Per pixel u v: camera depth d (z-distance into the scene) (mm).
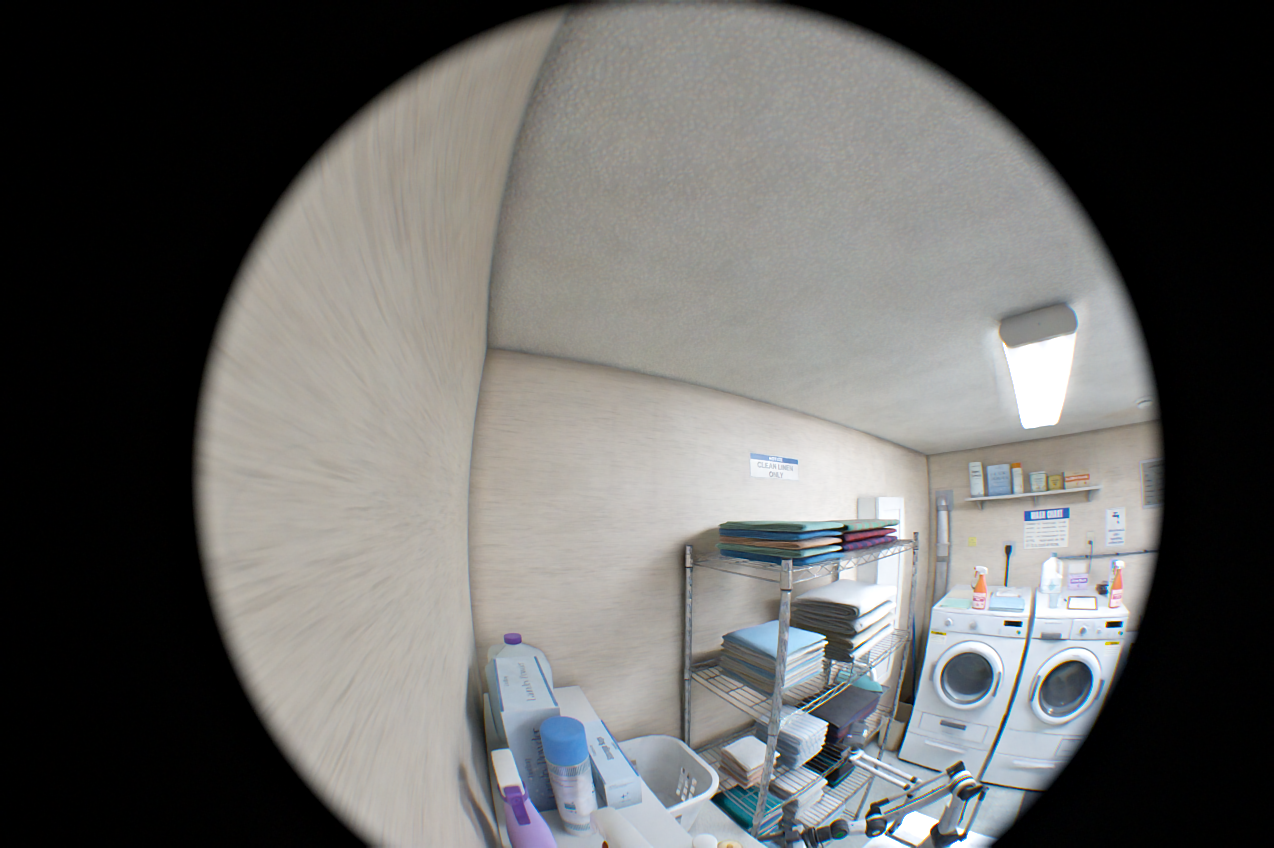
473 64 51
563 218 409
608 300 660
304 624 56
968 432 1588
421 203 106
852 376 1021
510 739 344
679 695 1025
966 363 780
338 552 93
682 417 1140
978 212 265
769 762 647
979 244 330
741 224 436
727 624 1157
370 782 55
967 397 1052
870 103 168
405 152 61
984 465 1953
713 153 298
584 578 916
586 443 960
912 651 2142
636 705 941
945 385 978
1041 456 1497
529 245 459
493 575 785
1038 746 631
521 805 192
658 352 924
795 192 352
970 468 1979
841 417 1513
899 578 1680
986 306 489
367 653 105
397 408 173
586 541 932
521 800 184
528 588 830
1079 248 181
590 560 931
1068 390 717
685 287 620
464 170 143
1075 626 736
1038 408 824
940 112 134
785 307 673
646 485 1047
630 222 434
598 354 925
